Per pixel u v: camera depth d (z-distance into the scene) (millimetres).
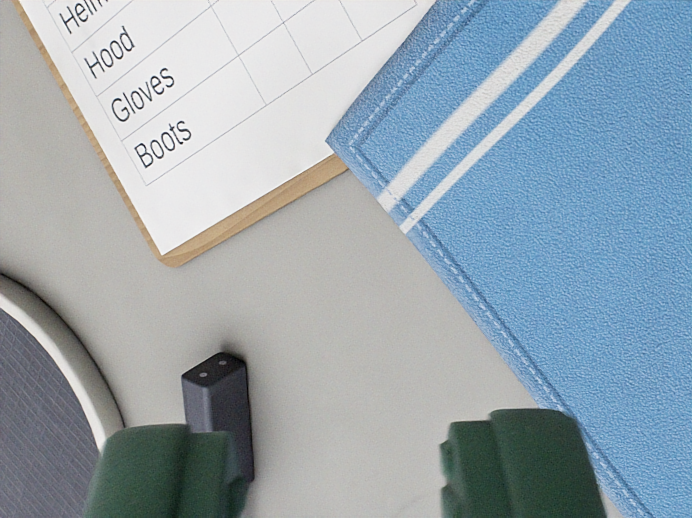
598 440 551
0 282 768
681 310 506
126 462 119
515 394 574
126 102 650
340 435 651
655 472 540
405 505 641
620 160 499
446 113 533
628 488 551
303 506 687
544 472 114
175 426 124
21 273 764
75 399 752
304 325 638
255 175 615
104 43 644
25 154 722
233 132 613
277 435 679
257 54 587
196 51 609
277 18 573
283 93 586
